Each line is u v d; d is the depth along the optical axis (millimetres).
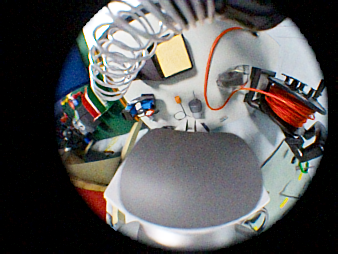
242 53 102
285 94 63
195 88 160
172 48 76
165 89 144
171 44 71
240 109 267
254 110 316
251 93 177
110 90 160
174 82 138
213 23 54
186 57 92
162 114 193
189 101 183
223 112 250
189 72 129
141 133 408
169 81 134
